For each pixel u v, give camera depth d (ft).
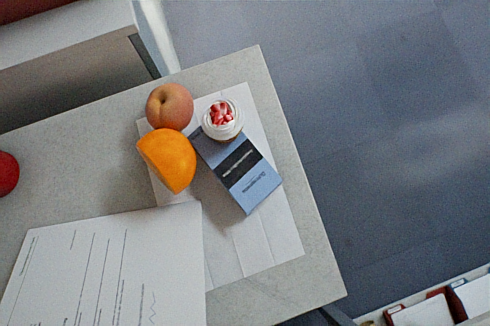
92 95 2.285
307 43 5.712
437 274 4.959
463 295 4.000
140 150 1.655
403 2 5.860
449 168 5.272
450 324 3.938
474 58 5.641
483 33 5.733
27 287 1.587
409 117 5.442
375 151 5.334
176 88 1.728
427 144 5.351
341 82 5.568
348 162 5.302
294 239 1.809
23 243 1.763
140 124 1.942
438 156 5.311
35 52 1.752
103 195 1.864
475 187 5.210
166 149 1.584
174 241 1.681
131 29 1.814
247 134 1.926
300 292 1.757
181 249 1.646
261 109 1.956
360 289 4.927
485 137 5.367
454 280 4.063
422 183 5.228
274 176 1.727
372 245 5.050
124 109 1.963
